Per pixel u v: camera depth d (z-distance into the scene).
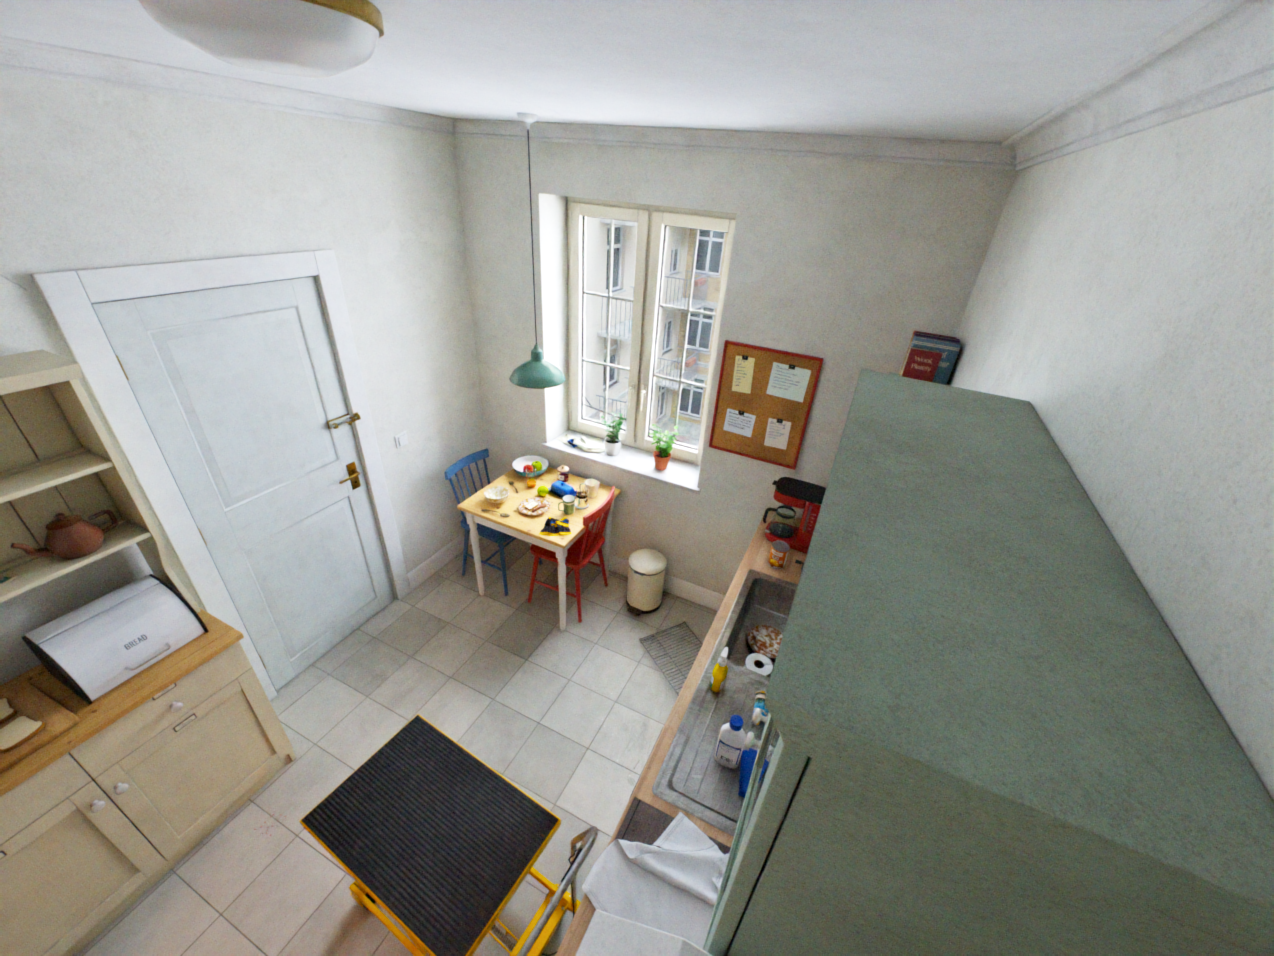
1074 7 0.587
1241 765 0.354
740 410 2.716
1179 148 0.718
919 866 0.387
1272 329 0.455
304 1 0.705
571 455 3.355
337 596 2.864
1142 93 0.826
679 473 3.207
